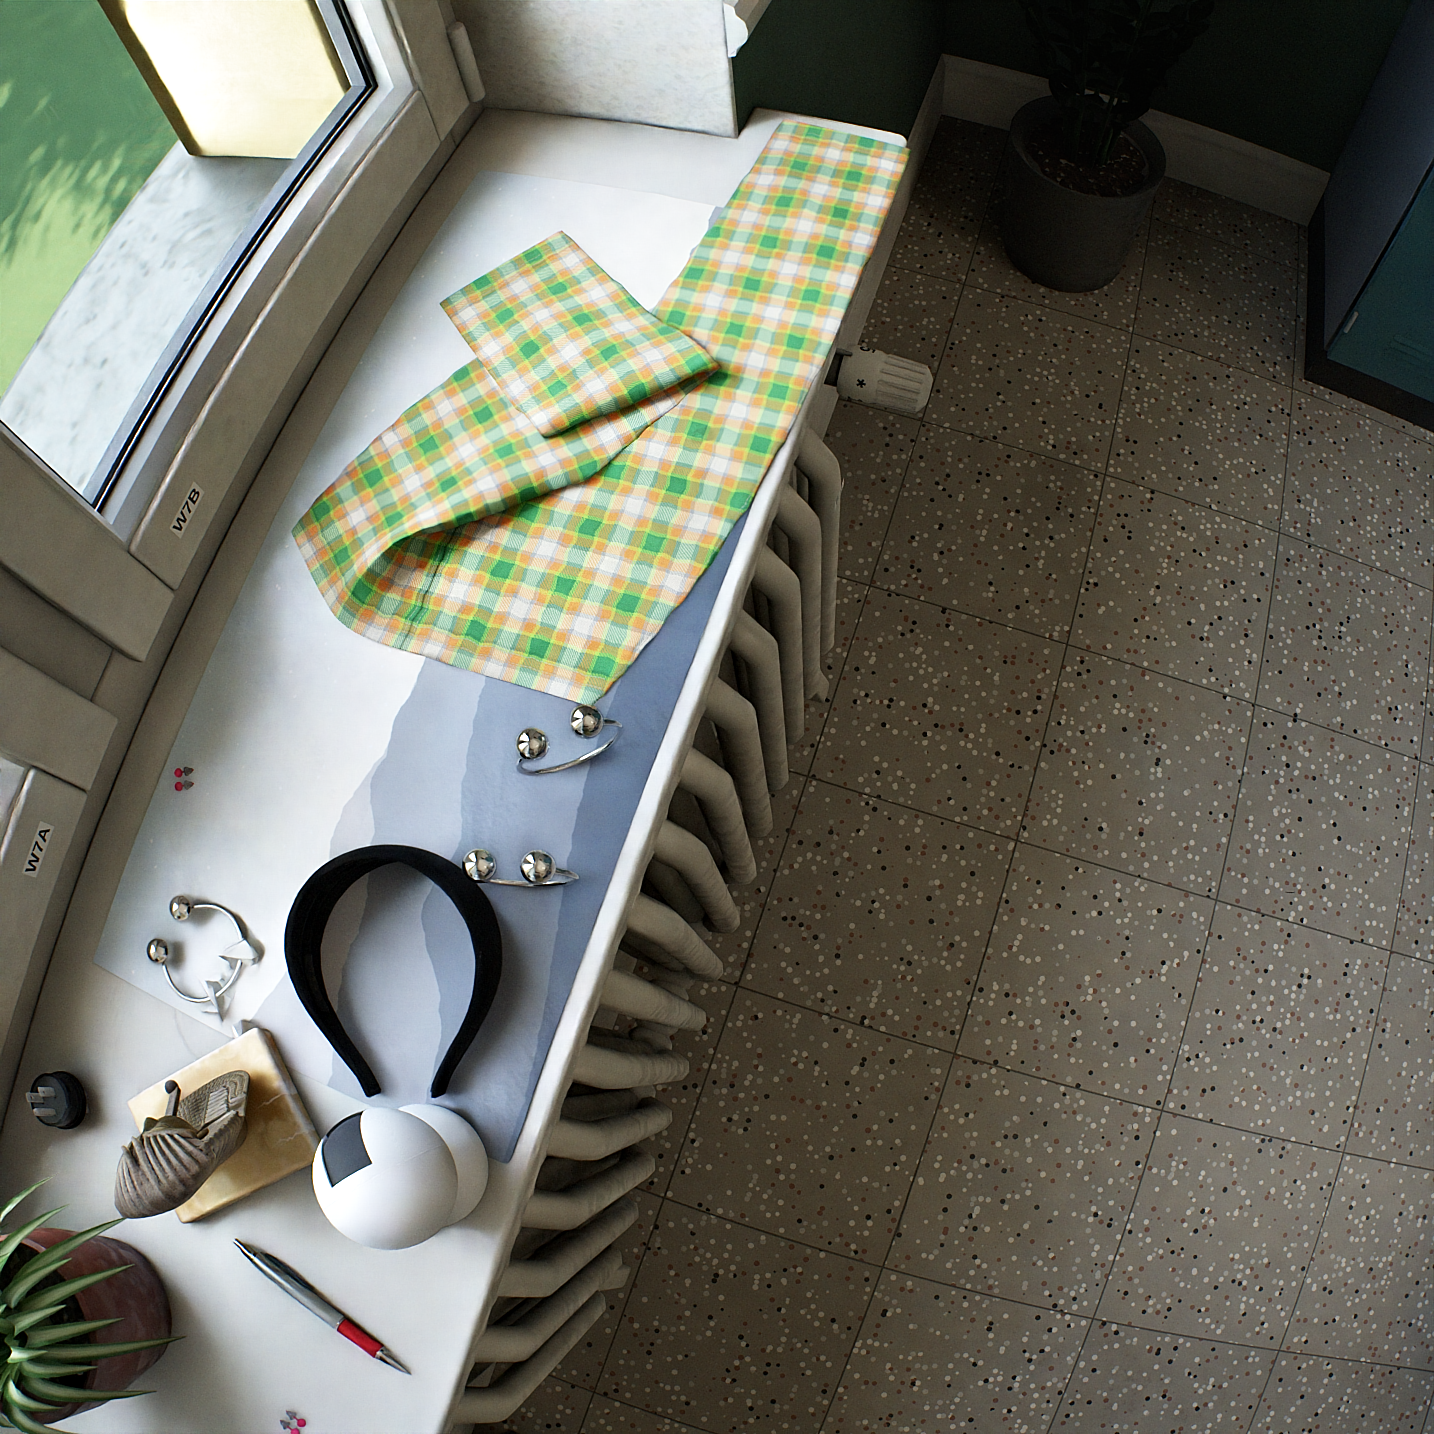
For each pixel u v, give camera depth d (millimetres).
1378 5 1276
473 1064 618
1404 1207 1262
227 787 680
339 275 741
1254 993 1385
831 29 1009
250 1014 632
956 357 1726
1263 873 1437
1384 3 1267
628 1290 1309
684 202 815
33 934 602
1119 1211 1305
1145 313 1743
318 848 665
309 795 676
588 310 774
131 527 619
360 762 681
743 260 789
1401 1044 1340
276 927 649
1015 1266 1292
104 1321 466
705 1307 1298
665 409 747
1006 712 1532
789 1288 1301
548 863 589
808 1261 1312
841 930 1450
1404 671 1517
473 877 589
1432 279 1306
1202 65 1571
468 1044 611
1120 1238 1293
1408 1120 1303
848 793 1508
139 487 624
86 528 570
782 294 776
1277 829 1455
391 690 695
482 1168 577
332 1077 618
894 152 822
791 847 1489
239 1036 613
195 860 665
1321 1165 1298
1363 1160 1293
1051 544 1611
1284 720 1505
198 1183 497
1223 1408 1195
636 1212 1150
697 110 823
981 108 1869
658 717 680
